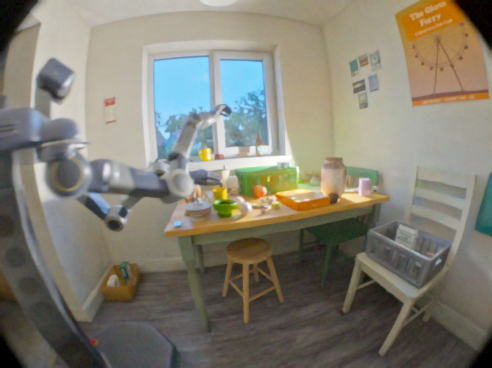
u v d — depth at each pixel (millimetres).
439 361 453
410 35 683
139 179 420
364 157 1384
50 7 464
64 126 248
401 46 782
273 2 1143
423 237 753
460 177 601
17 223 263
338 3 1052
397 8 667
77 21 777
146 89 1384
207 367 735
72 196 284
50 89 318
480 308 442
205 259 1673
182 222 846
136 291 1311
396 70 893
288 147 1649
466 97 504
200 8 1168
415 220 961
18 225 265
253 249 1137
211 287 1408
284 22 1376
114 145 1306
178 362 634
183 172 539
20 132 175
